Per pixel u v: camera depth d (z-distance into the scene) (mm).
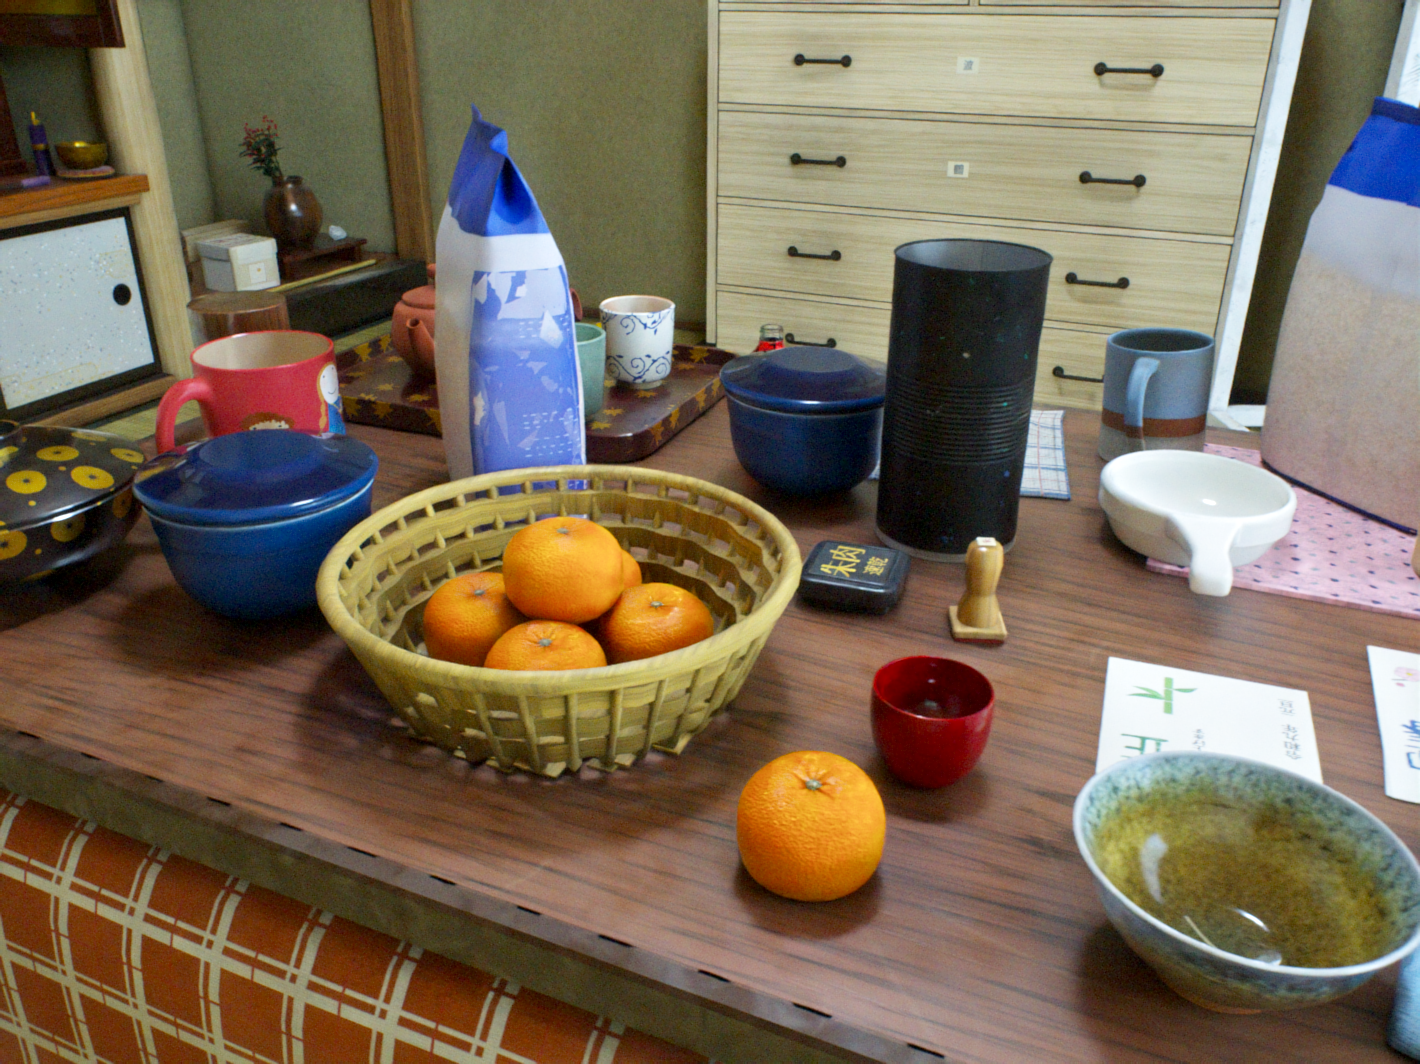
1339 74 2318
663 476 731
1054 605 741
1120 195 2111
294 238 3203
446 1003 520
